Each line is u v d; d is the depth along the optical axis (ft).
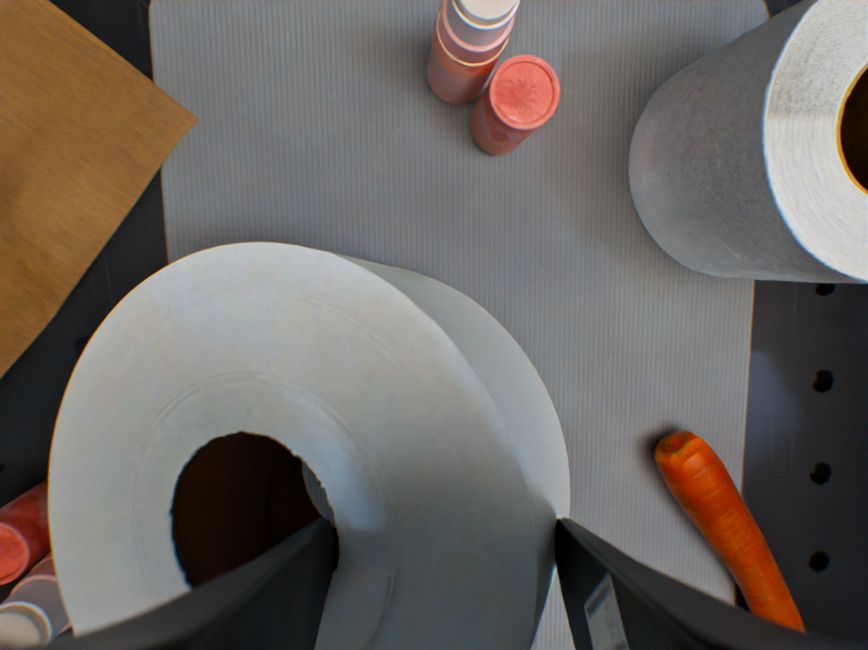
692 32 0.839
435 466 0.407
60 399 0.855
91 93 0.792
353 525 0.429
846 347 0.940
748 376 0.934
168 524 0.495
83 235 0.810
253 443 0.574
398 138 0.828
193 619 0.247
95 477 0.526
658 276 0.886
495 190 0.849
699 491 0.843
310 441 0.442
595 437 0.914
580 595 0.385
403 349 0.414
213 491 0.542
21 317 0.828
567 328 0.886
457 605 0.402
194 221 0.822
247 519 0.581
